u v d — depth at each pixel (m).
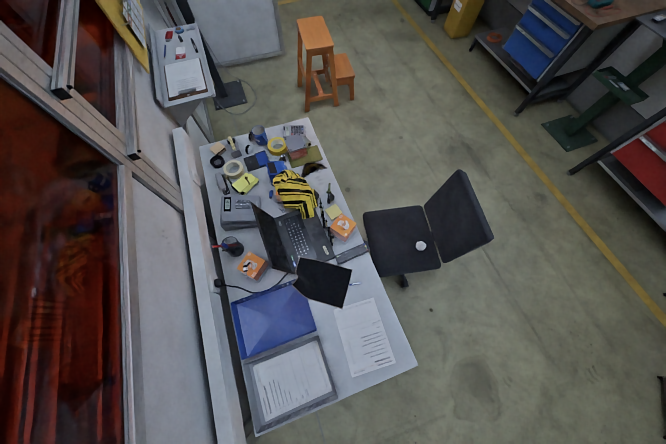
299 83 2.786
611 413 1.605
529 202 2.225
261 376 1.049
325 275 1.226
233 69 2.950
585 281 1.944
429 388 1.662
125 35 1.093
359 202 2.229
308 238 1.288
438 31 3.241
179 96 1.386
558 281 1.944
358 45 3.127
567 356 1.736
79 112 0.713
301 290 1.155
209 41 2.621
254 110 2.683
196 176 1.325
